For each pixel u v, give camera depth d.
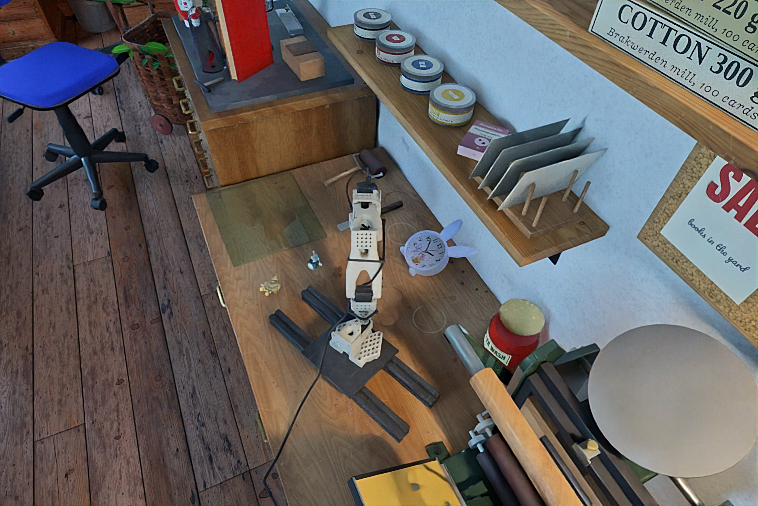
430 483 0.717
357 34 1.143
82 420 1.732
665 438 0.560
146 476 1.617
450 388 1.003
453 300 1.151
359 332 0.958
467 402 0.984
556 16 0.509
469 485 0.859
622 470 0.581
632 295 0.765
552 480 0.449
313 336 1.072
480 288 1.177
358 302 0.967
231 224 1.288
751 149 0.368
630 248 0.739
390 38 1.061
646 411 0.579
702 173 0.582
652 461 0.556
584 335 0.905
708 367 0.570
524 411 0.720
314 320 1.100
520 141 0.756
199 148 2.780
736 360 0.562
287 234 1.272
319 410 0.962
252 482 1.622
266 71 1.386
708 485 0.741
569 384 0.837
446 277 1.196
